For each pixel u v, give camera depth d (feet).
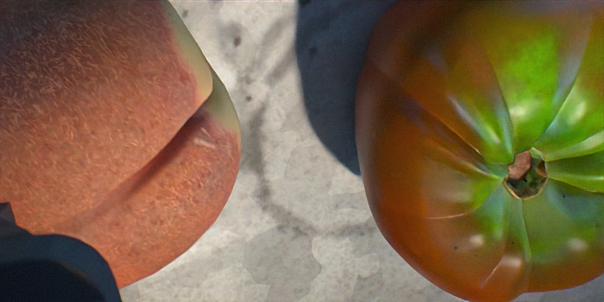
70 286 0.334
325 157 0.981
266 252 0.995
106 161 0.649
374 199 0.865
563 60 0.804
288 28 0.919
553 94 0.803
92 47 0.656
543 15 0.796
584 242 0.858
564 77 0.808
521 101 0.797
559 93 0.808
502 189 0.852
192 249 0.964
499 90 0.793
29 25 0.661
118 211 0.668
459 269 0.846
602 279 1.170
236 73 0.917
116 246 0.674
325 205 1.001
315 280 1.028
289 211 0.988
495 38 0.789
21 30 0.660
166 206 0.678
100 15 0.668
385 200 0.847
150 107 0.660
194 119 0.702
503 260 0.849
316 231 1.008
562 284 0.894
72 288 0.334
